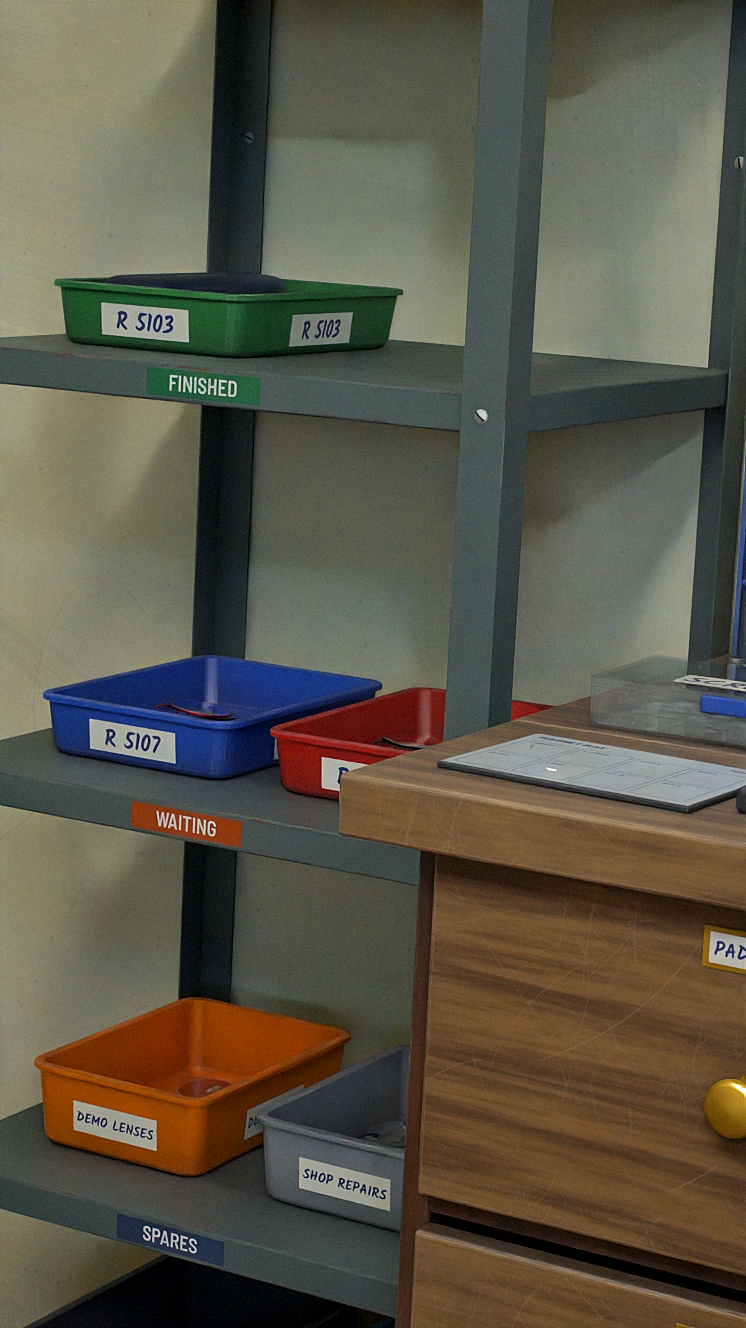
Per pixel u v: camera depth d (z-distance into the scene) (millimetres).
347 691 2083
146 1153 2037
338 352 2021
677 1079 1507
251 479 2257
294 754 1933
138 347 1956
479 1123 1570
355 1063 2285
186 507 2299
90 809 1936
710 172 2042
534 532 2147
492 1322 1582
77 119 2305
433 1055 1580
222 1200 1989
